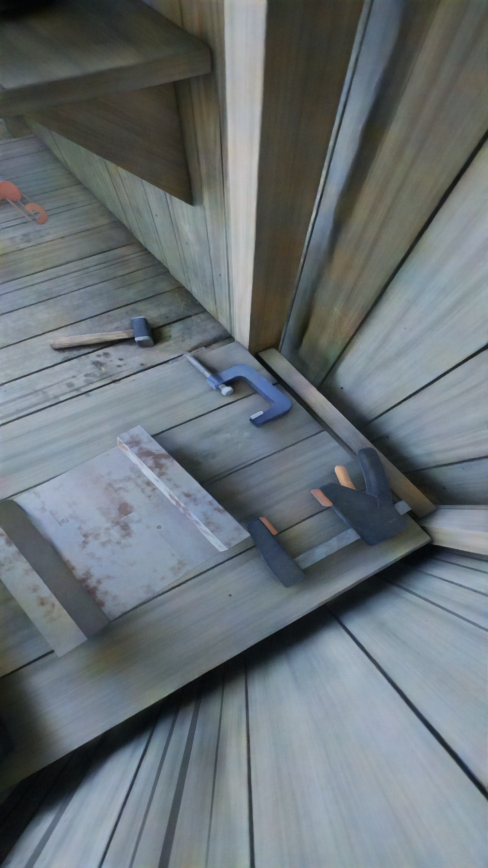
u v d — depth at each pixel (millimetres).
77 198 920
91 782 299
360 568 373
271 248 296
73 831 250
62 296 796
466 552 385
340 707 242
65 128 344
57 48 273
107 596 353
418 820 151
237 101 195
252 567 369
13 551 339
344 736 215
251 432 428
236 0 156
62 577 348
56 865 226
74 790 300
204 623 348
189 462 411
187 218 543
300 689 284
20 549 342
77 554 367
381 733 204
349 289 346
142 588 357
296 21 157
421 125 201
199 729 299
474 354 286
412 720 203
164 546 373
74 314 778
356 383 458
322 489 378
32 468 402
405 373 362
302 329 479
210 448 418
